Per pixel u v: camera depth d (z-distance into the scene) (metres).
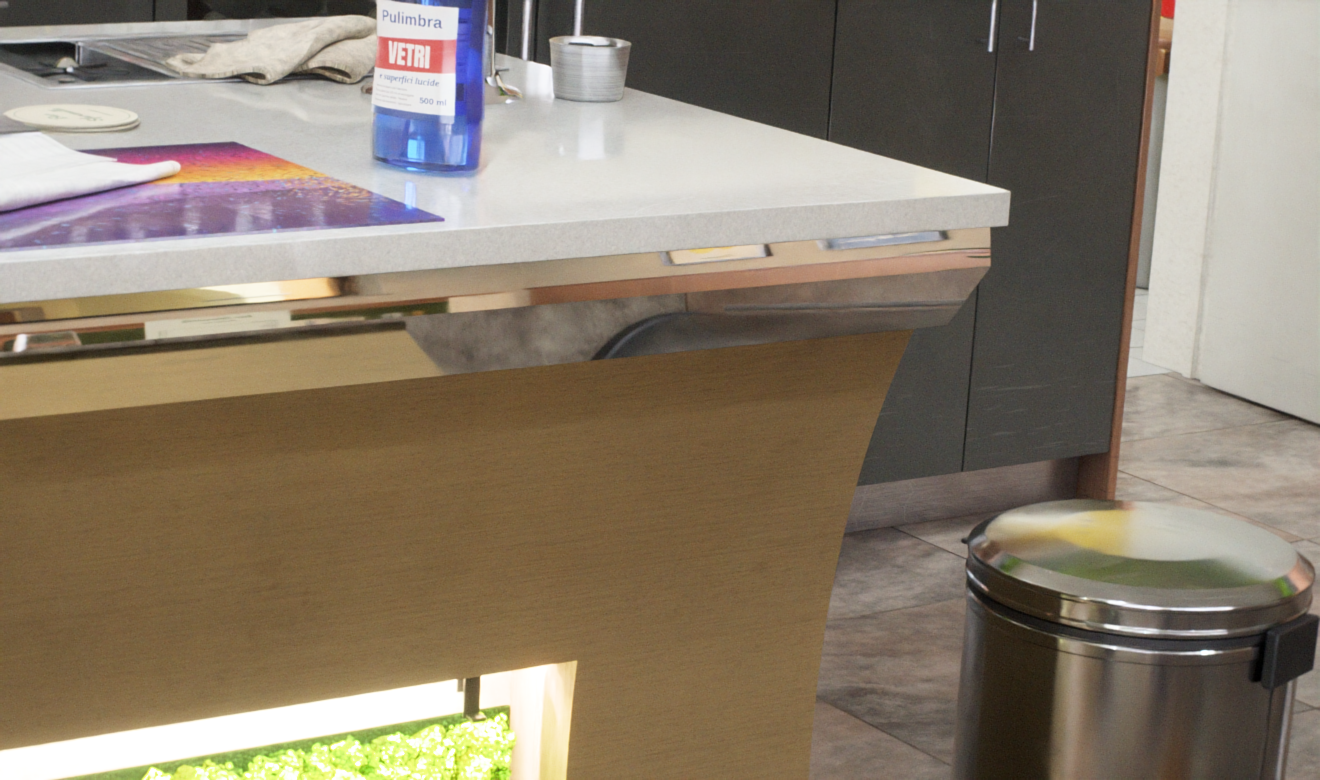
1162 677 2.390
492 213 1.874
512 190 1.957
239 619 1.968
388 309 1.816
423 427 1.962
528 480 2.046
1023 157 4.661
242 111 2.220
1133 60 4.746
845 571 4.531
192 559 1.921
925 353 4.642
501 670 2.115
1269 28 5.604
